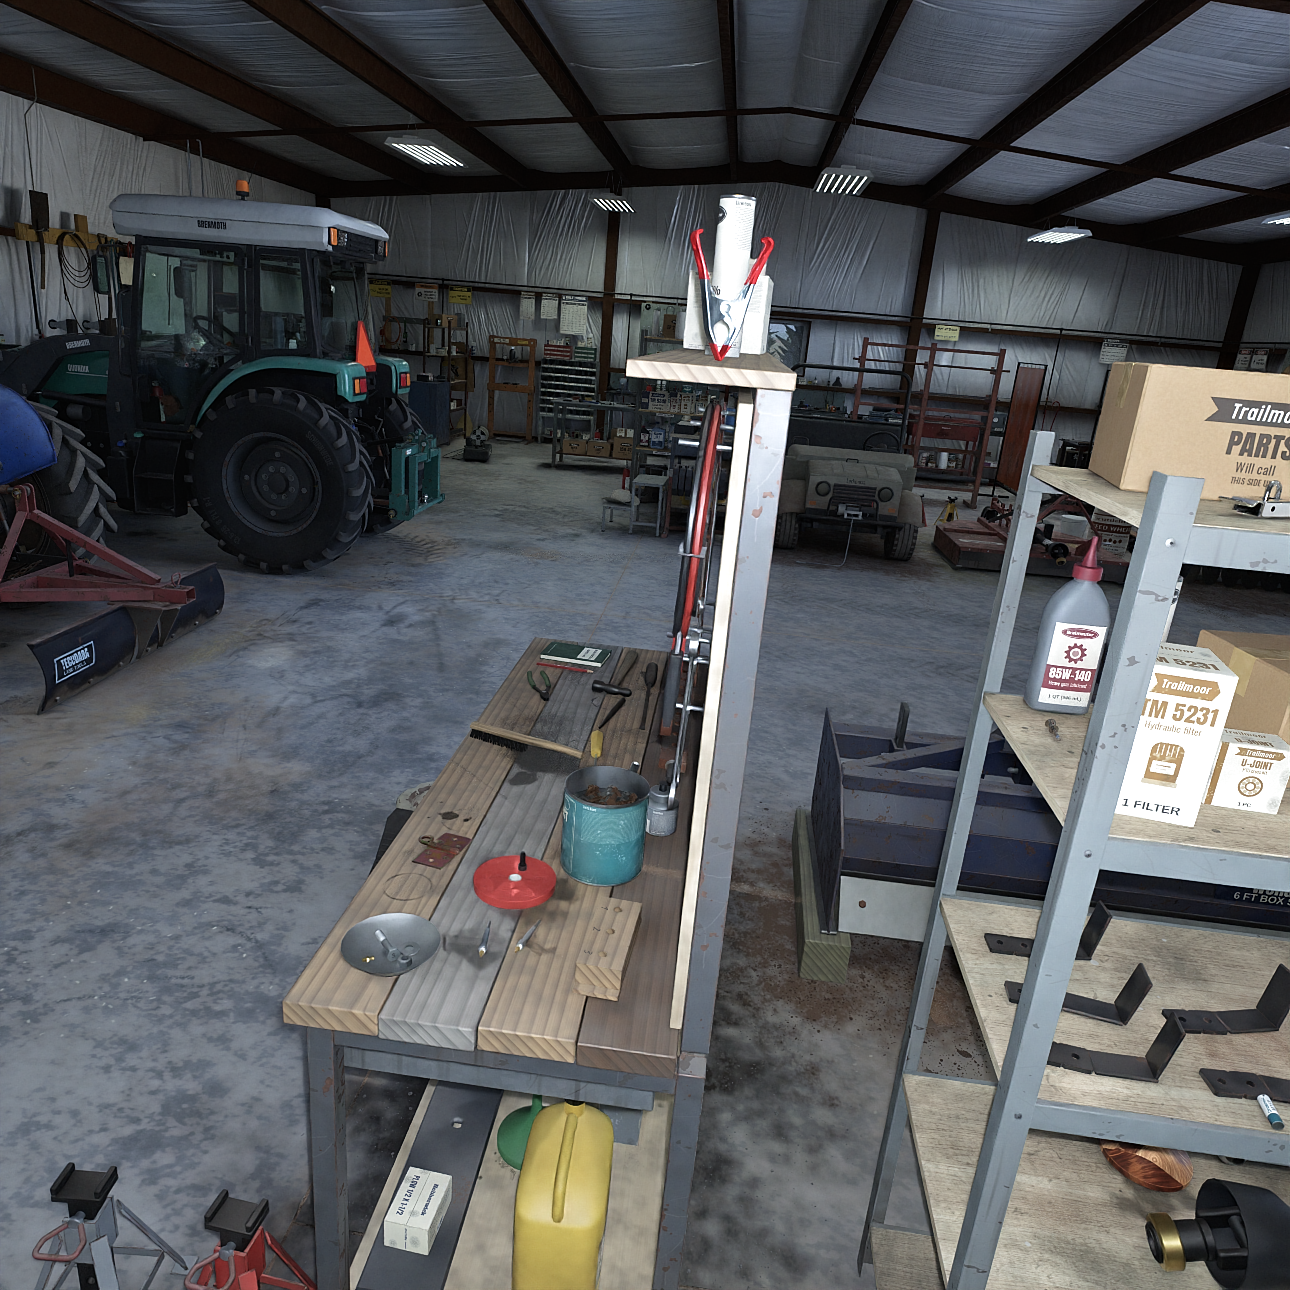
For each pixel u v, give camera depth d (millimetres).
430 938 1477
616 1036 1332
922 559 8809
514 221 14170
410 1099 2327
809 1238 2053
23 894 2977
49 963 2687
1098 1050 1353
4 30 7122
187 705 4427
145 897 3012
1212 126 8217
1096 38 6719
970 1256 1334
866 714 4995
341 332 6531
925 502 12129
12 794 3545
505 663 5297
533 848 1787
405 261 14520
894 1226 1962
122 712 4299
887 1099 2450
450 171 13432
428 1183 1795
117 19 7155
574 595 6723
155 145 10347
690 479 8628
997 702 1532
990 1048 1348
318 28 7158
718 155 12726
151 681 4662
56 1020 2483
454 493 10122
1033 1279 1441
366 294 6987
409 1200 1758
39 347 6544
